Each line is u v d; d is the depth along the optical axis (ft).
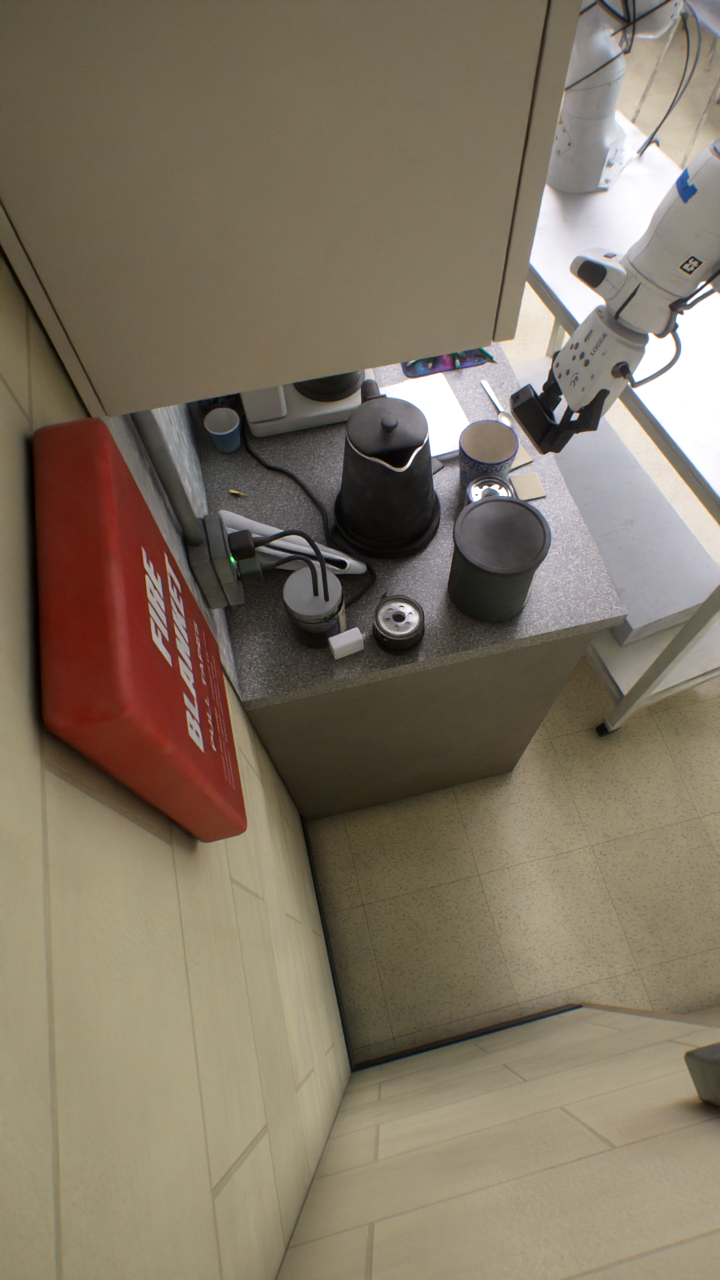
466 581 3.361
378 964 5.576
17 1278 0.652
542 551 3.193
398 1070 4.427
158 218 1.317
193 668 1.538
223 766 1.637
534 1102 2.578
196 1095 1.315
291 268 1.471
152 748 1.122
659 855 5.922
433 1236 1.566
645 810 6.096
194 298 1.478
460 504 3.954
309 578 3.316
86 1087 0.879
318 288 1.528
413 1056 4.938
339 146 1.281
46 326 1.456
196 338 1.565
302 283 1.508
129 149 1.204
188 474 3.387
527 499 3.946
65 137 1.166
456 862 5.922
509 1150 2.062
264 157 1.267
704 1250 1.184
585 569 3.745
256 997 2.122
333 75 1.179
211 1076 1.444
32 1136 0.732
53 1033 0.827
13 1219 0.667
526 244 1.560
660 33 4.162
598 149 4.845
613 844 5.969
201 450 4.165
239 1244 1.369
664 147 10.622
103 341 1.516
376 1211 1.840
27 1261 0.673
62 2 1.017
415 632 3.378
